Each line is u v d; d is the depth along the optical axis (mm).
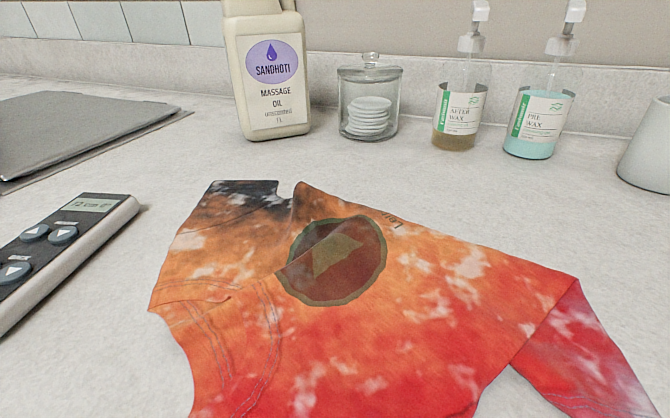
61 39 753
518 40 459
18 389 180
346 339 201
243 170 395
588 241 278
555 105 366
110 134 460
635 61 427
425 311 204
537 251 269
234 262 258
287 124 459
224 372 185
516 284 226
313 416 164
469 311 201
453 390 165
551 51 356
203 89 676
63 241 251
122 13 656
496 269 234
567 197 336
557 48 351
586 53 440
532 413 167
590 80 442
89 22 697
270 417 165
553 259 260
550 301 218
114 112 537
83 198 305
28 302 218
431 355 182
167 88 709
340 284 228
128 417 168
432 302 209
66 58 768
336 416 163
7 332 211
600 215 309
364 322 207
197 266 255
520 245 275
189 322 202
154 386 181
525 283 227
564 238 282
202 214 315
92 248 266
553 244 276
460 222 303
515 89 478
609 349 193
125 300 231
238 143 465
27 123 497
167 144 465
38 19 744
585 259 260
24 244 251
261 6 381
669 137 315
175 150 447
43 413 170
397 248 246
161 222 309
